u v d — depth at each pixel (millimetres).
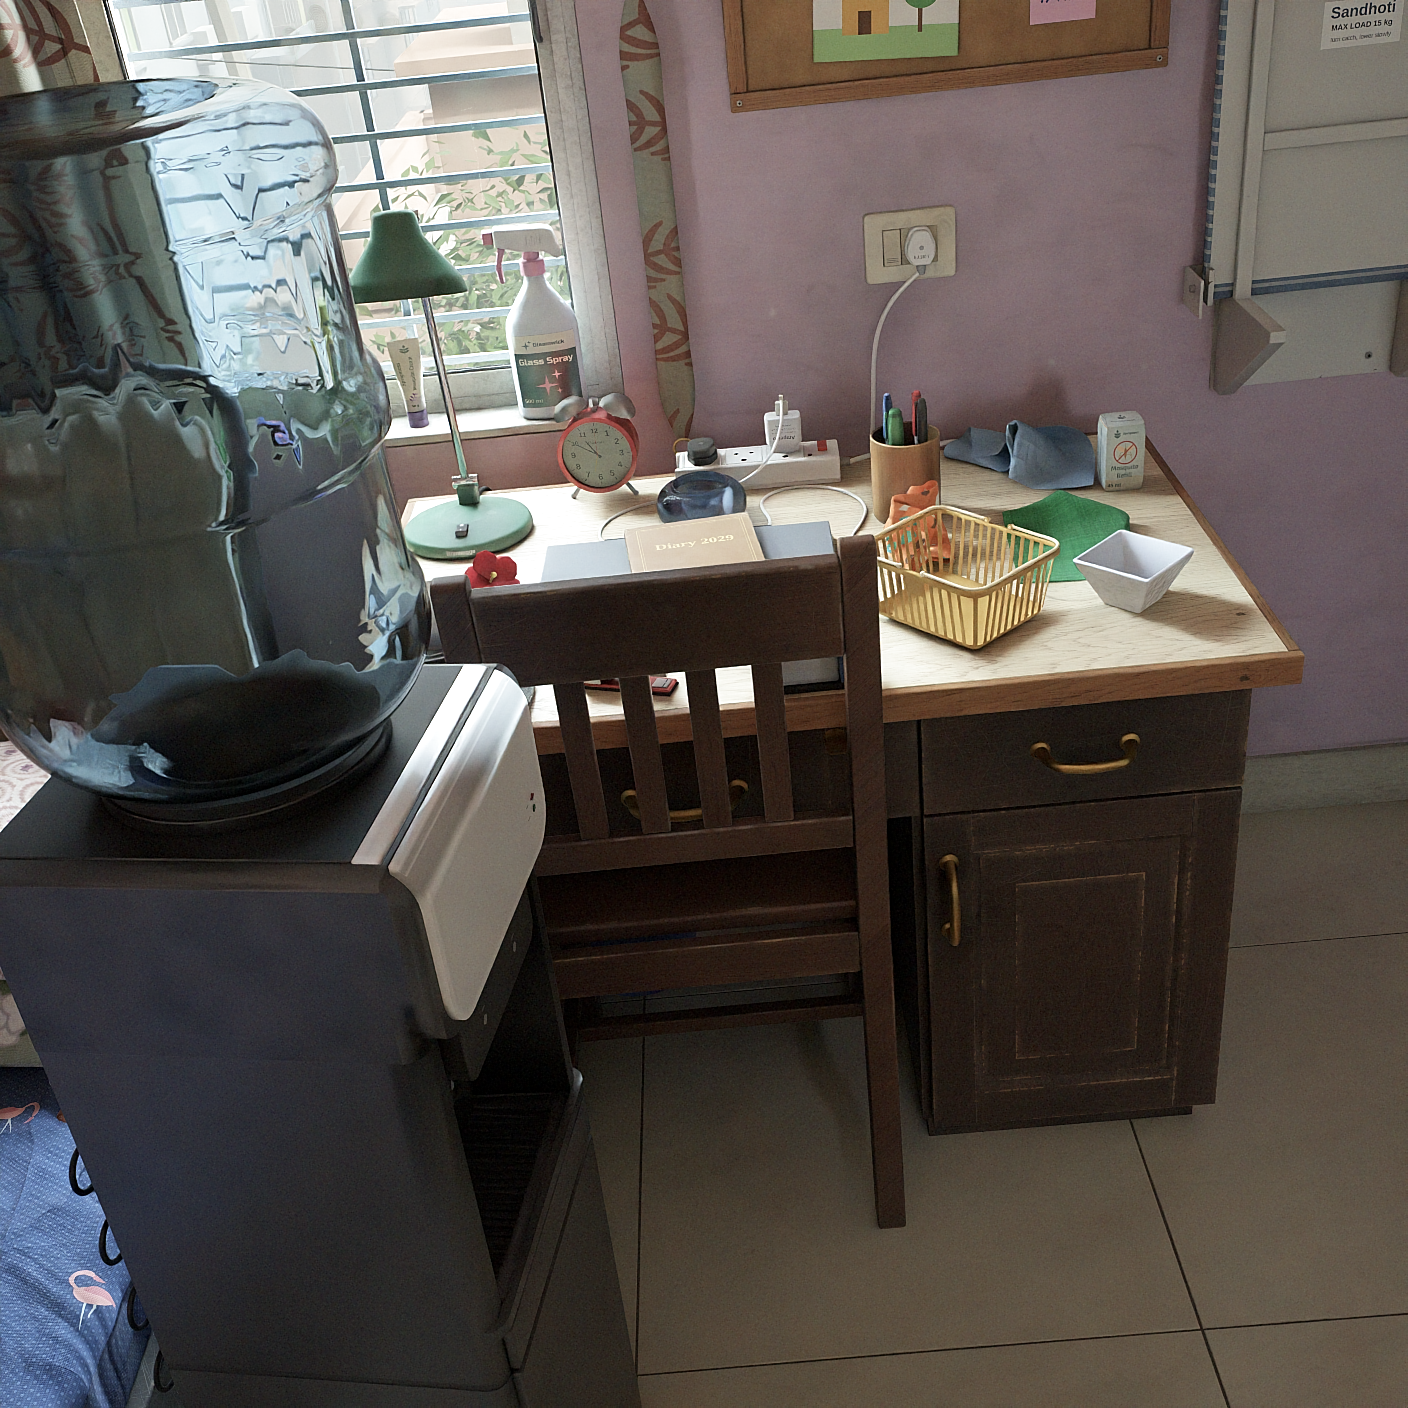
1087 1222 1809
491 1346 1122
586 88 1897
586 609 1374
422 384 2118
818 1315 1735
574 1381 1292
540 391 2097
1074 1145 1908
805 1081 2042
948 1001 1769
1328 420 2135
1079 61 1880
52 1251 1306
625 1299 1777
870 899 1591
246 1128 1034
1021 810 1640
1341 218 1947
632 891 1693
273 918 934
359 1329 1127
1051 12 1857
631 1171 1938
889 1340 1700
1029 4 1852
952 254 2000
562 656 1403
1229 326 2013
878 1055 1698
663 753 1593
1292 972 2133
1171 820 1651
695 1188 1906
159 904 942
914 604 1673
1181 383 2103
